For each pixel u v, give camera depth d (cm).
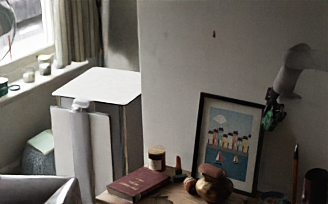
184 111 350.8
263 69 319.0
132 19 536.1
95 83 438.5
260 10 311.1
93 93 424.8
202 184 325.6
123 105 408.3
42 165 489.3
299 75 309.9
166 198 335.1
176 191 340.1
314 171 309.6
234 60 326.1
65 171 431.0
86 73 454.2
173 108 354.1
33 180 371.5
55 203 349.3
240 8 316.4
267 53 315.5
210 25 327.7
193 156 345.7
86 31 525.5
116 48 553.3
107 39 555.7
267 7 308.8
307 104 311.9
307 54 278.8
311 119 313.0
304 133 317.0
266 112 313.4
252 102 326.8
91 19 523.4
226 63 329.0
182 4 332.9
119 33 547.2
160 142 365.3
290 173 327.2
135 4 530.4
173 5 335.9
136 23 535.1
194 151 345.1
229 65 328.4
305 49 284.4
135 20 534.8
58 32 513.3
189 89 345.1
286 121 320.3
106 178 419.1
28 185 369.7
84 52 524.2
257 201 328.0
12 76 523.5
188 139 354.6
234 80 329.3
